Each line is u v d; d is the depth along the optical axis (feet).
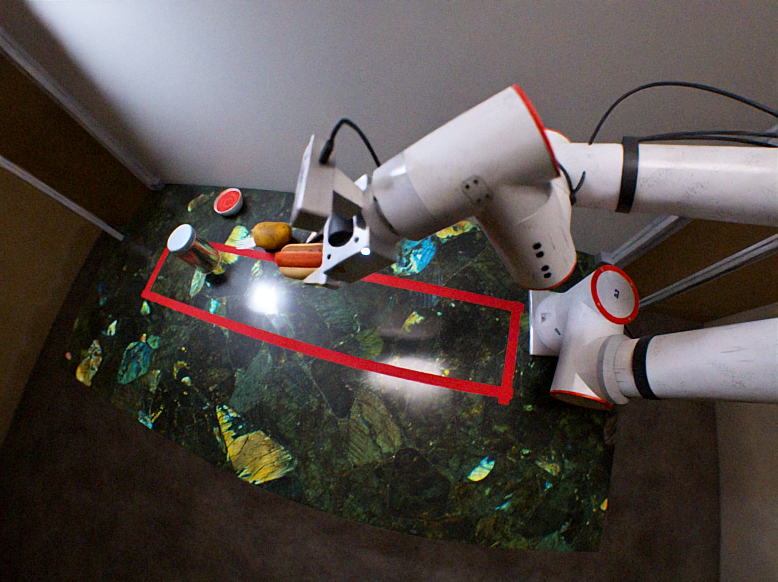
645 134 1.101
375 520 1.539
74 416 3.639
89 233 5.054
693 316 4.130
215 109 1.620
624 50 0.799
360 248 0.766
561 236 0.718
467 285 2.171
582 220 1.920
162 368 1.906
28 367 3.855
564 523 1.471
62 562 2.592
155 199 2.647
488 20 0.885
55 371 3.964
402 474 1.666
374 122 1.610
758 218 0.498
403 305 2.115
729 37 0.584
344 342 2.014
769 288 2.623
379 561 3.061
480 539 1.469
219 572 2.860
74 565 2.605
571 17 0.768
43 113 2.071
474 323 2.058
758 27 0.515
